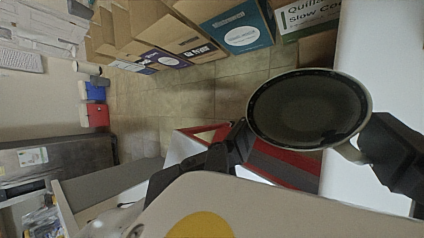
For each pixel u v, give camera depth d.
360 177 0.154
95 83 2.296
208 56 1.019
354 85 0.064
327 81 0.083
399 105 0.132
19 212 2.146
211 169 0.063
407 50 0.126
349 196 0.161
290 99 0.128
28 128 2.154
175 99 1.442
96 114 2.514
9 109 2.001
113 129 2.632
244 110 0.998
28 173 1.678
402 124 0.055
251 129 0.097
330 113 0.110
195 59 1.078
